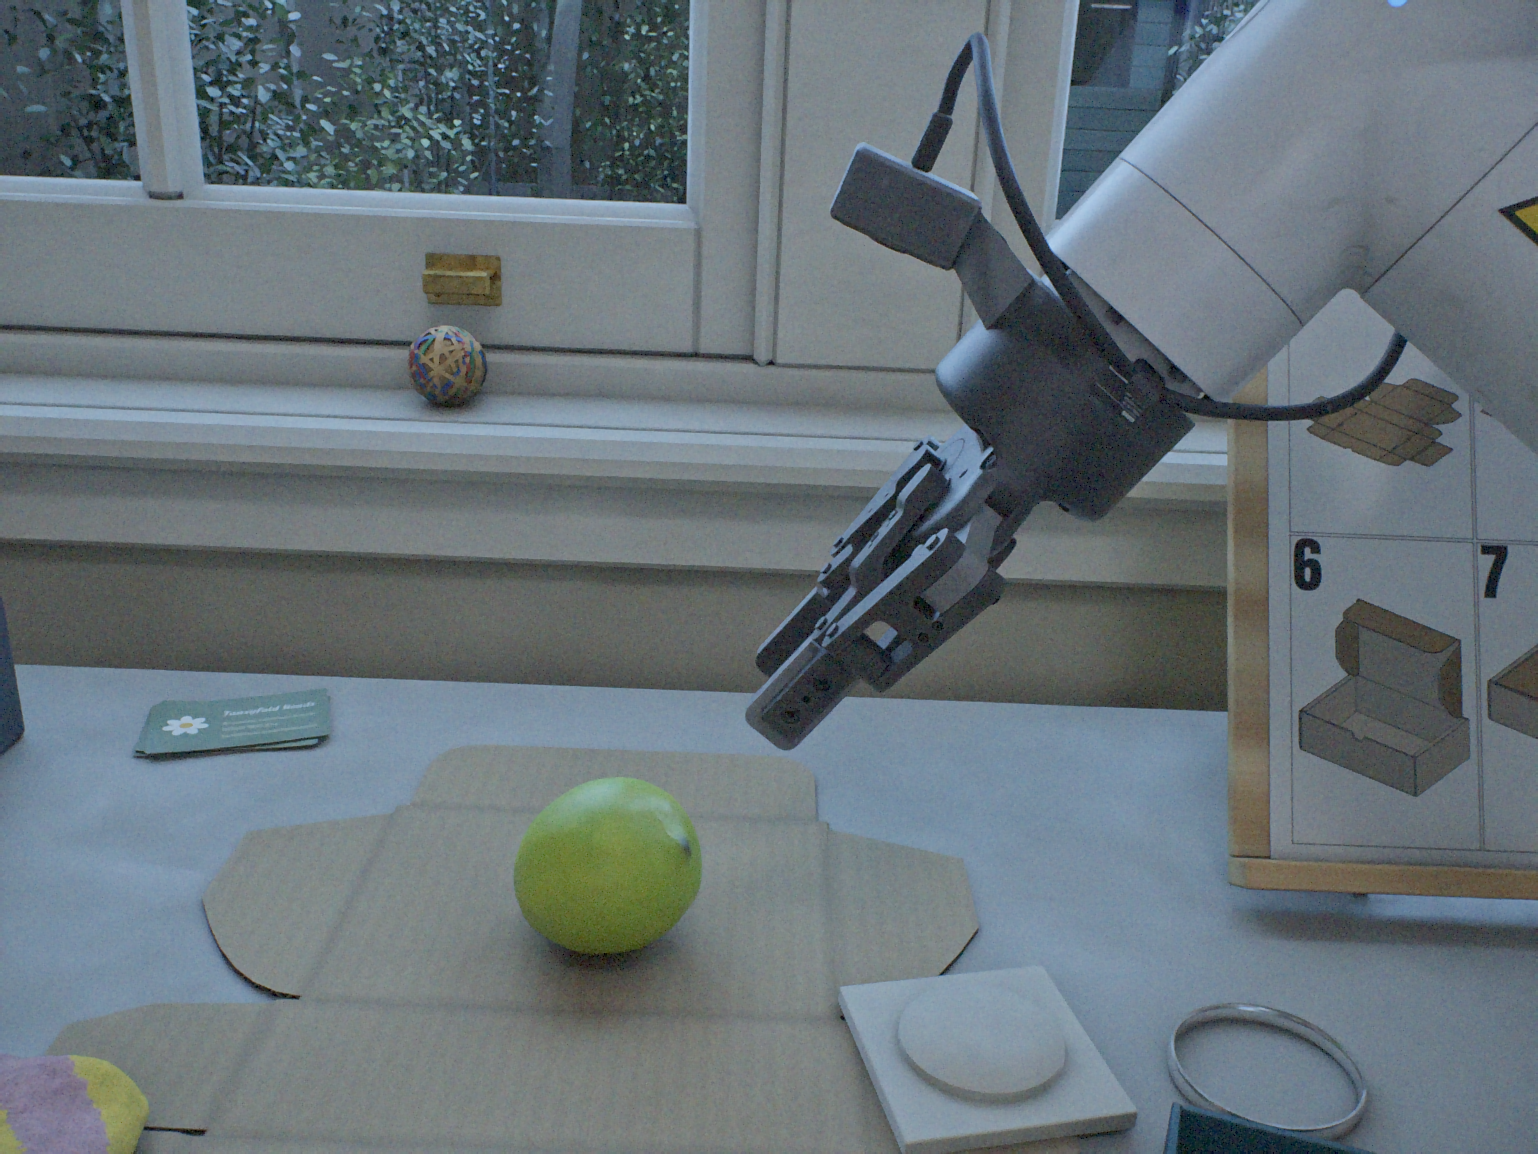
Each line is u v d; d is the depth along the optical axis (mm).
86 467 829
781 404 902
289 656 889
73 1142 402
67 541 847
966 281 435
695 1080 469
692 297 896
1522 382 395
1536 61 386
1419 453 602
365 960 523
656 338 906
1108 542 841
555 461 798
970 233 429
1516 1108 476
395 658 889
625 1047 483
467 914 553
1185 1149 435
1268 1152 425
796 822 630
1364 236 402
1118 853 621
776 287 880
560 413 857
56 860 582
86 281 895
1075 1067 472
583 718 726
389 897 562
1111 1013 516
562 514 837
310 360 896
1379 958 555
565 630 882
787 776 670
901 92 836
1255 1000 526
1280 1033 509
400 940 535
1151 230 408
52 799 628
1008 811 653
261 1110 447
